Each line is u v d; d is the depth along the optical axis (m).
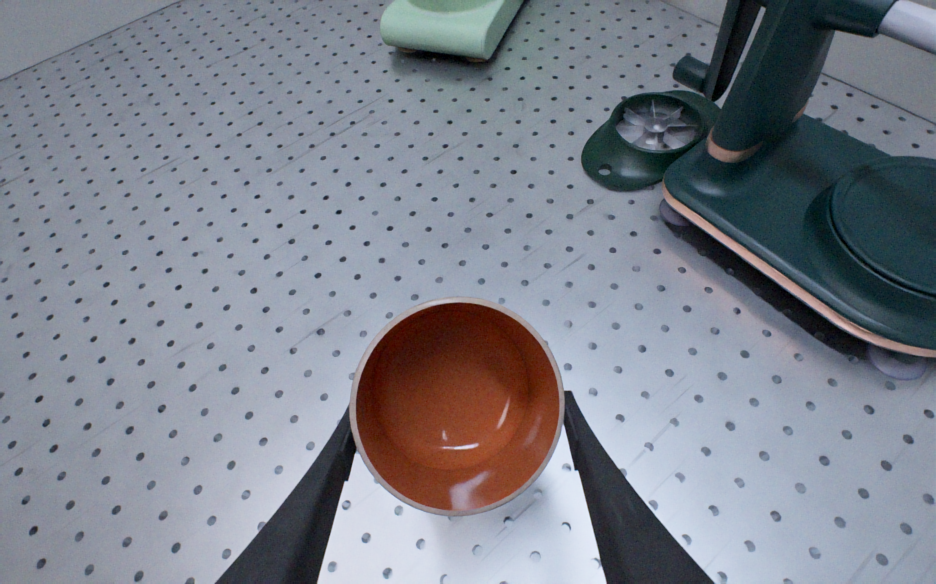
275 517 0.143
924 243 0.318
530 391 0.249
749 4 0.332
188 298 0.430
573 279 0.403
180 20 0.686
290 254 0.445
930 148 0.440
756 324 0.367
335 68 0.590
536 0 0.627
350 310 0.407
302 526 0.140
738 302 0.378
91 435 0.370
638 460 0.325
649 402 0.344
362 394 0.202
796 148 0.400
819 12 0.288
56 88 0.625
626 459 0.326
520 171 0.472
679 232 0.417
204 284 0.436
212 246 0.459
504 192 0.460
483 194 0.461
